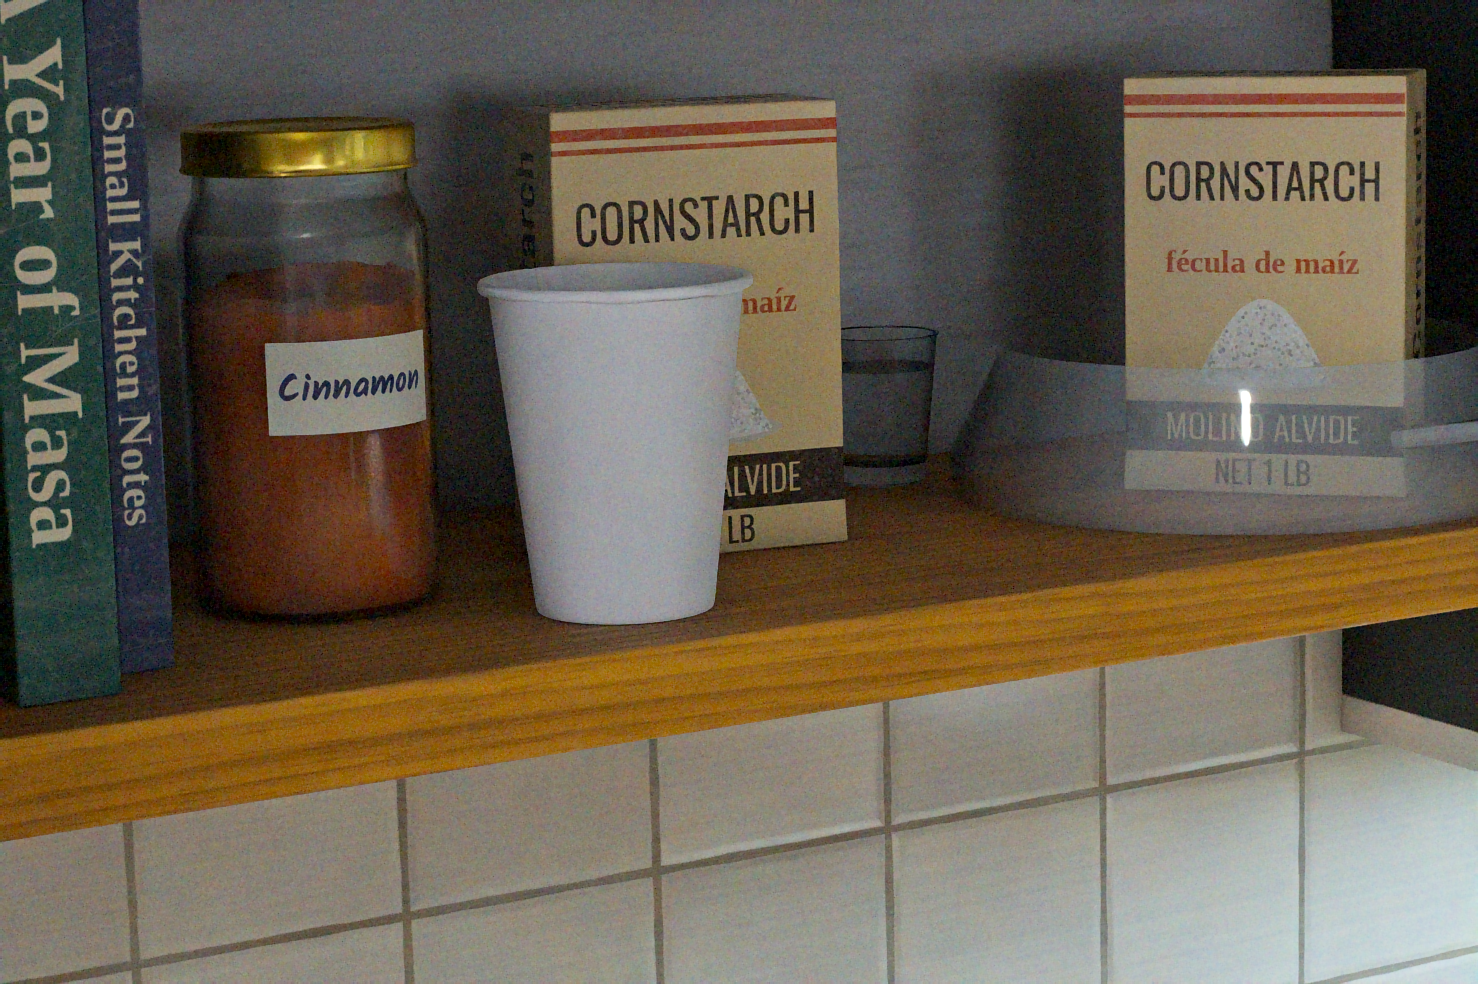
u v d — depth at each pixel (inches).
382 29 50.24
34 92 38.28
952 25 55.19
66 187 38.61
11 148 38.23
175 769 38.74
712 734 54.25
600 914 53.66
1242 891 60.16
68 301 38.80
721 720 42.29
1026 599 44.37
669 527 42.77
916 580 45.36
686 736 54.01
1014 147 56.11
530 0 51.37
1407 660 59.02
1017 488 52.35
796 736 55.05
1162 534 48.21
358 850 51.40
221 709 38.97
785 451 47.73
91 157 39.75
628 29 52.26
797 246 47.33
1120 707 58.26
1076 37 56.43
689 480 42.78
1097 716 58.04
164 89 48.69
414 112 50.67
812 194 47.30
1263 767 60.02
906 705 56.04
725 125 46.69
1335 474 50.82
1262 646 59.64
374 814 51.45
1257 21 58.25
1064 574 45.51
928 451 56.06
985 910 57.40
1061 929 58.26
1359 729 60.37
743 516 47.62
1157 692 58.61
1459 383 57.09
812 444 47.86
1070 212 56.84
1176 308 51.21
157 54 48.56
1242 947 60.33
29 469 38.84
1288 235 50.45
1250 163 50.47
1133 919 59.02
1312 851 60.85
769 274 47.23
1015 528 48.98
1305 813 60.65
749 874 54.95
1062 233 56.82
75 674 39.45
